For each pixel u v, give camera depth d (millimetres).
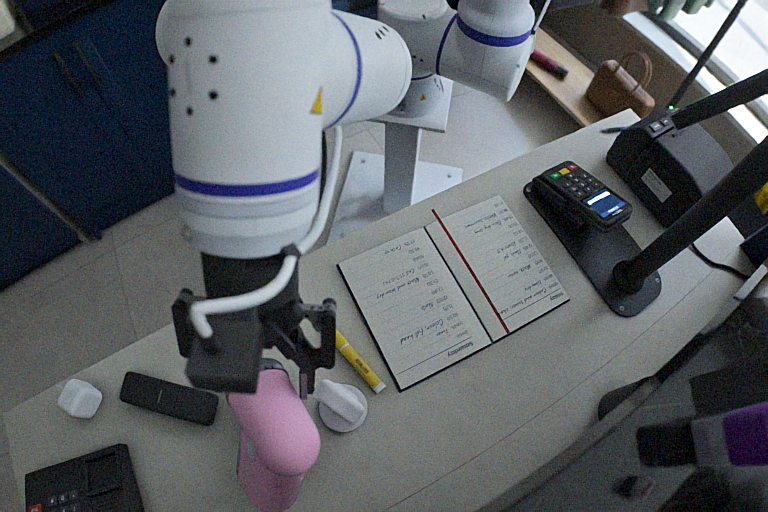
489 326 580
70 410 465
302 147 236
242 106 201
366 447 516
